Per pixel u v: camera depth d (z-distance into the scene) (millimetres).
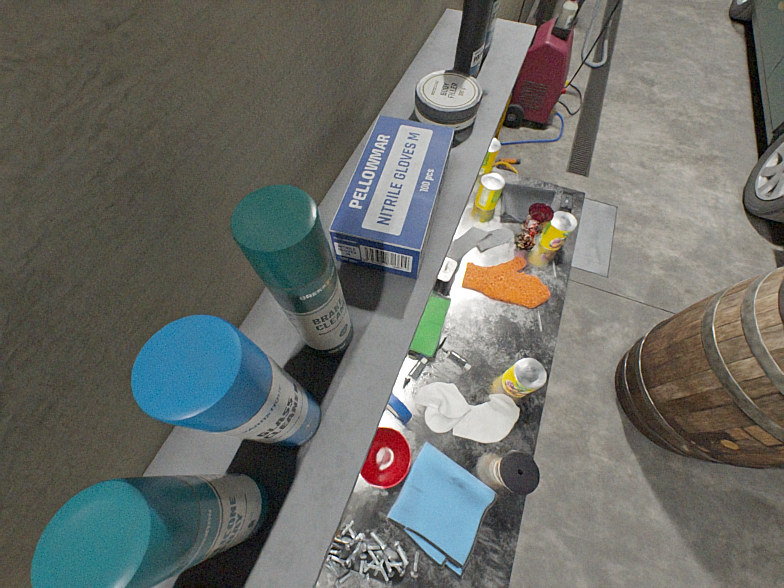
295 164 450
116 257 264
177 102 268
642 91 2896
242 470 377
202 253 347
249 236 231
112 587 176
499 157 2543
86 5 197
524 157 2542
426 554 738
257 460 382
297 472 376
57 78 196
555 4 3010
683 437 1401
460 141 618
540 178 2445
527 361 838
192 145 294
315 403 384
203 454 385
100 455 314
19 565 276
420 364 925
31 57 183
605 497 1550
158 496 204
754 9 3043
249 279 440
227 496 280
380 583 724
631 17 3439
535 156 2547
